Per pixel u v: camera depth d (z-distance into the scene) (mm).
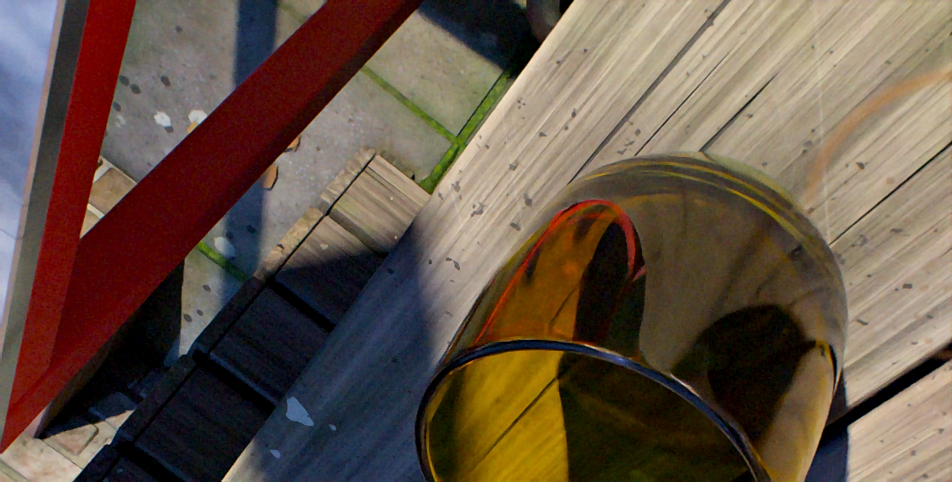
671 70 270
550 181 305
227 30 1362
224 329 1156
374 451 411
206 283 1678
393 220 1314
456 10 1222
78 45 351
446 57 1265
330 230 1268
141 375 1825
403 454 406
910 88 251
